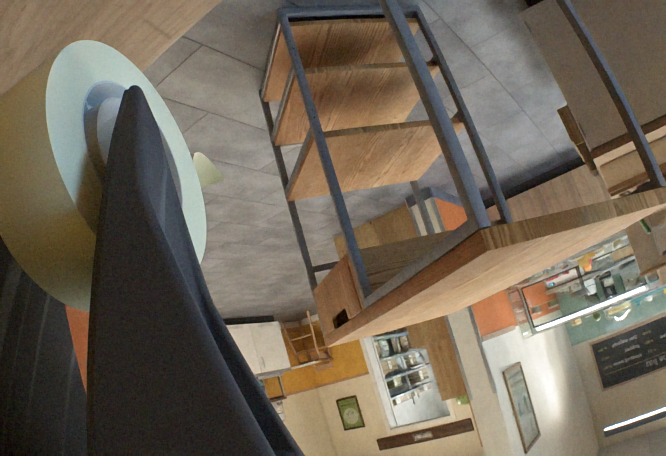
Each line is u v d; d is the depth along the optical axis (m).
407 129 1.481
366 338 7.669
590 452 5.029
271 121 1.867
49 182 0.073
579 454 4.567
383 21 1.606
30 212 0.074
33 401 0.082
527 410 3.588
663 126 1.363
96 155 0.086
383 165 1.699
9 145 0.074
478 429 3.248
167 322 0.057
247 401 0.099
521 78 2.366
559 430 4.196
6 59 0.223
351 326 1.378
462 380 3.475
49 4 0.203
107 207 0.070
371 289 1.278
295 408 7.424
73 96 0.082
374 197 3.502
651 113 1.385
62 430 0.089
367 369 7.525
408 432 7.055
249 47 1.639
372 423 7.394
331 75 1.496
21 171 0.073
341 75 1.511
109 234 0.066
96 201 0.080
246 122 2.107
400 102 1.775
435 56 1.594
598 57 0.972
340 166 1.608
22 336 0.083
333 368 7.857
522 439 3.281
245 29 1.543
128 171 0.073
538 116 2.889
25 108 0.074
